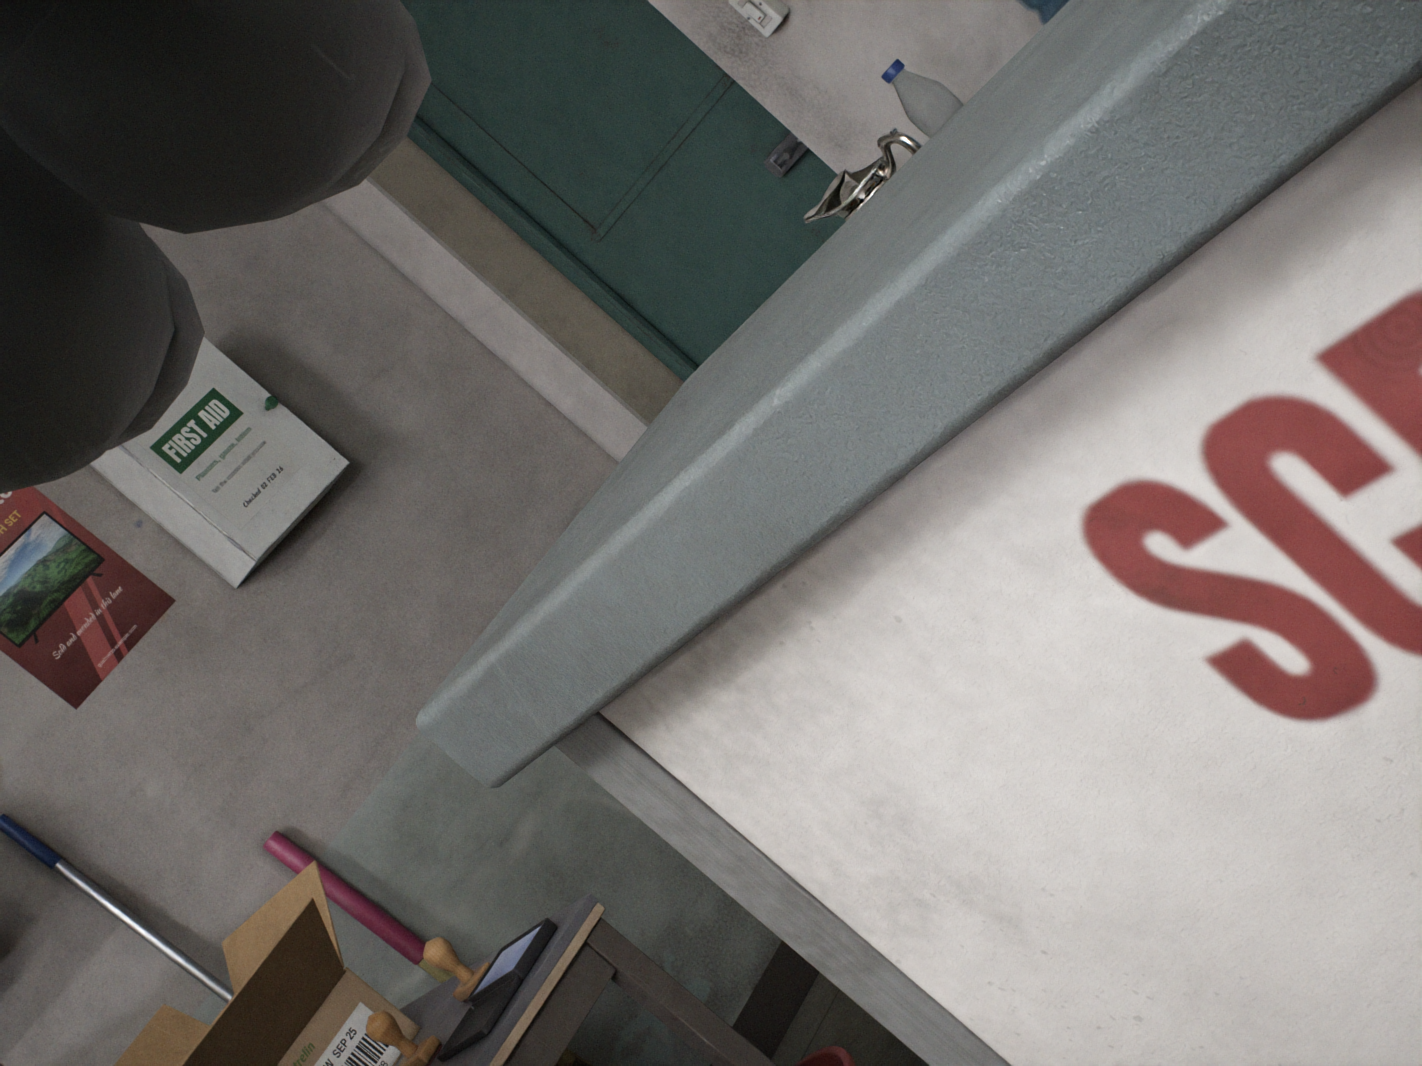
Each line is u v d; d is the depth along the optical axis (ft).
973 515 1.304
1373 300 1.055
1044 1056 1.690
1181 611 1.267
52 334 0.228
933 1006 1.713
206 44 0.188
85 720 11.028
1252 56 0.924
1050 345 1.094
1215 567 1.233
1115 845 1.459
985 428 1.249
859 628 1.436
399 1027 6.731
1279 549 1.195
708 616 1.404
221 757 11.328
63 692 11.032
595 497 1.847
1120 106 0.975
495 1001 6.486
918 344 1.140
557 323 13.267
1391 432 1.104
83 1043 10.293
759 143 11.984
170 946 10.560
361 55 0.200
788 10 10.497
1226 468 1.173
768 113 11.801
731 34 10.801
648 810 1.726
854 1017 11.614
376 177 13.038
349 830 11.523
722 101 11.908
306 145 0.199
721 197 12.414
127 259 0.239
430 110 13.139
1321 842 1.350
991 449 1.258
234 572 11.693
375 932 11.181
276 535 11.612
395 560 12.446
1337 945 1.413
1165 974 1.532
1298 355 1.100
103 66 0.189
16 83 0.193
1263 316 1.095
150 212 0.203
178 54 0.188
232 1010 6.648
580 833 12.266
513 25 12.305
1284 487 1.162
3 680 10.897
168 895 10.840
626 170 12.650
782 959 12.597
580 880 12.127
